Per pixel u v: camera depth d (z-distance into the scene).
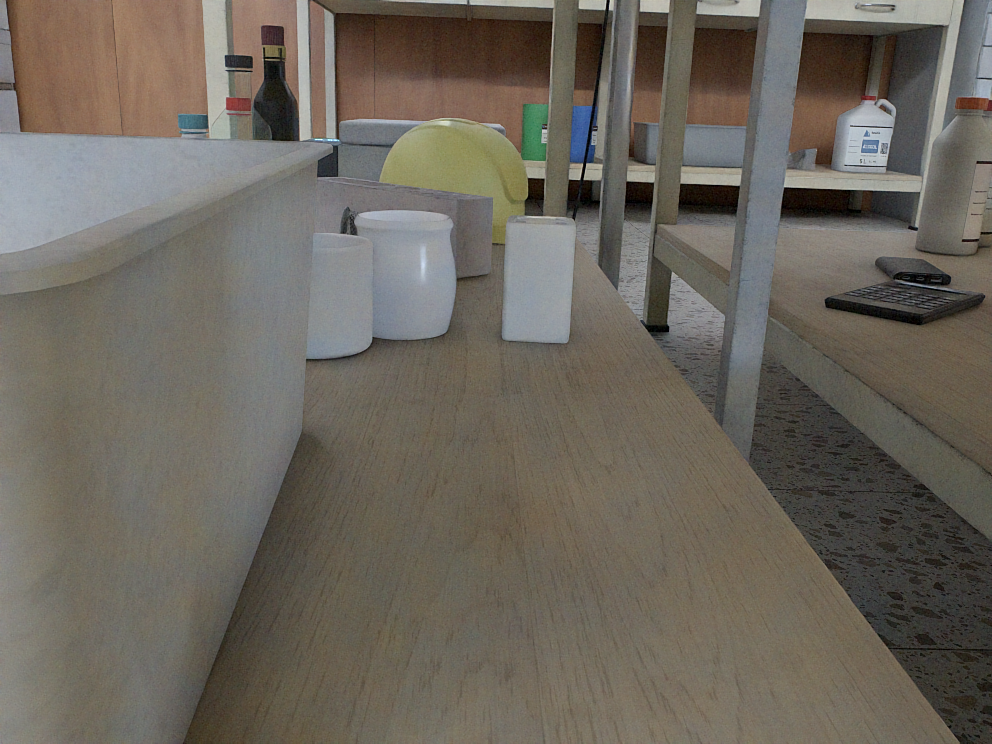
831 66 3.816
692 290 2.062
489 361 0.703
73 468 0.159
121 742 0.203
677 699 0.307
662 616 0.357
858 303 0.923
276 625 0.341
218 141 0.499
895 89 3.775
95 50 3.729
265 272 0.348
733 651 0.336
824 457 1.079
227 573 0.320
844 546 0.856
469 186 1.285
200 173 0.502
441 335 0.777
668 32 1.536
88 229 0.160
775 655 0.334
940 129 3.255
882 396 0.714
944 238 1.355
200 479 0.263
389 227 0.723
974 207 1.336
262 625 0.341
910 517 0.924
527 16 3.461
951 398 0.654
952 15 3.143
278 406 0.416
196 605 0.272
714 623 0.354
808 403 1.280
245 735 0.282
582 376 0.673
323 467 0.489
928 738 0.292
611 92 1.557
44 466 0.148
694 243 1.382
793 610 0.365
